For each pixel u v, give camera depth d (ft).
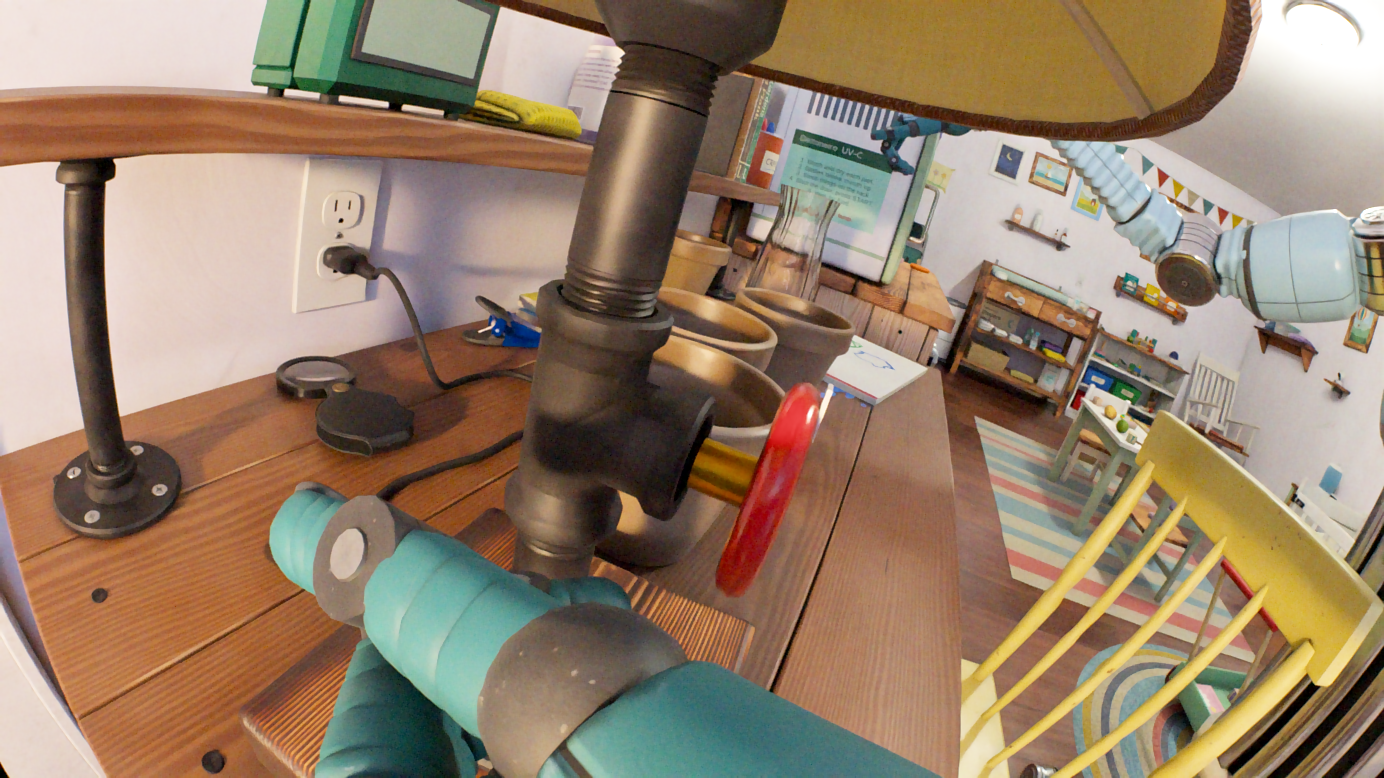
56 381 0.613
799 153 3.402
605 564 0.753
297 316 1.188
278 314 1.131
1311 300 1.198
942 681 0.813
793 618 0.903
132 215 0.701
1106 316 13.897
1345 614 0.600
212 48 0.723
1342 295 1.069
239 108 0.466
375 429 0.960
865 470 1.536
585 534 0.418
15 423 0.527
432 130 0.761
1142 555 1.544
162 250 0.791
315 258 1.166
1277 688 0.702
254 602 0.572
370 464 0.945
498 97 1.135
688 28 0.298
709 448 0.400
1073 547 6.588
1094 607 1.635
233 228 0.940
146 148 0.377
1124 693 3.868
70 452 0.585
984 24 0.459
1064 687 3.936
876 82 0.568
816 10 0.578
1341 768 0.514
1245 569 1.052
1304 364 8.849
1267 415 10.237
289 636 0.556
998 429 10.800
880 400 2.138
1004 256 14.798
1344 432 6.915
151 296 0.795
